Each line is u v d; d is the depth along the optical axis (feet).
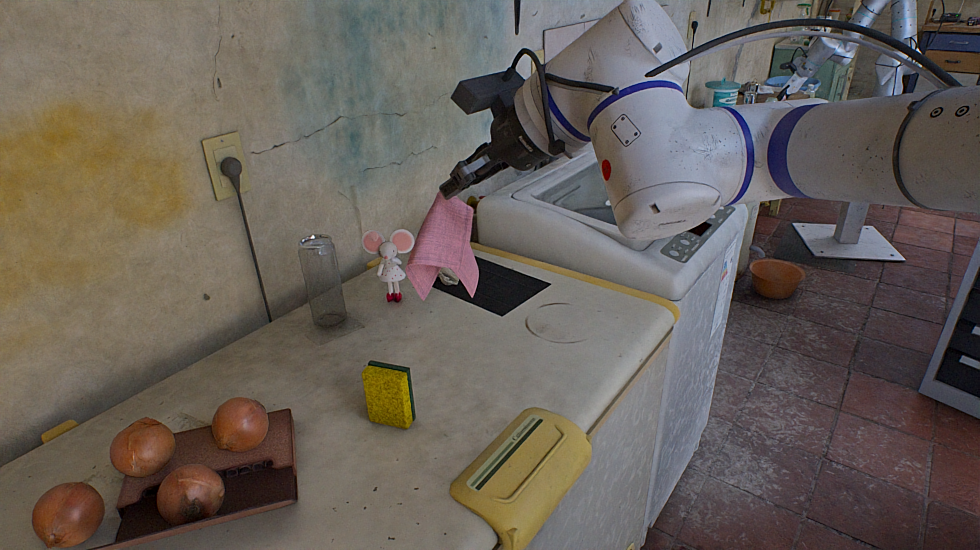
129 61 3.175
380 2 4.435
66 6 2.890
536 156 2.310
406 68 4.824
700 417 6.234
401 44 4.713
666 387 4.738
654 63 1.887
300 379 3.339
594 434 3.229
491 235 5.106
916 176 1.386
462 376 3.330
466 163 2.364
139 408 3.157
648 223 1.864
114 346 3.503
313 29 4.032
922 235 11.672
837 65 14.113
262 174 4.005
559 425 2.946
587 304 3.977
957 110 1.299
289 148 4.124
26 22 2.782
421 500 2.585
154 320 3.659
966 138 1.260
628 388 3.518
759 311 9.388
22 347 3.117
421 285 2.939
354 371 3.391
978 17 17.004
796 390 7.707
